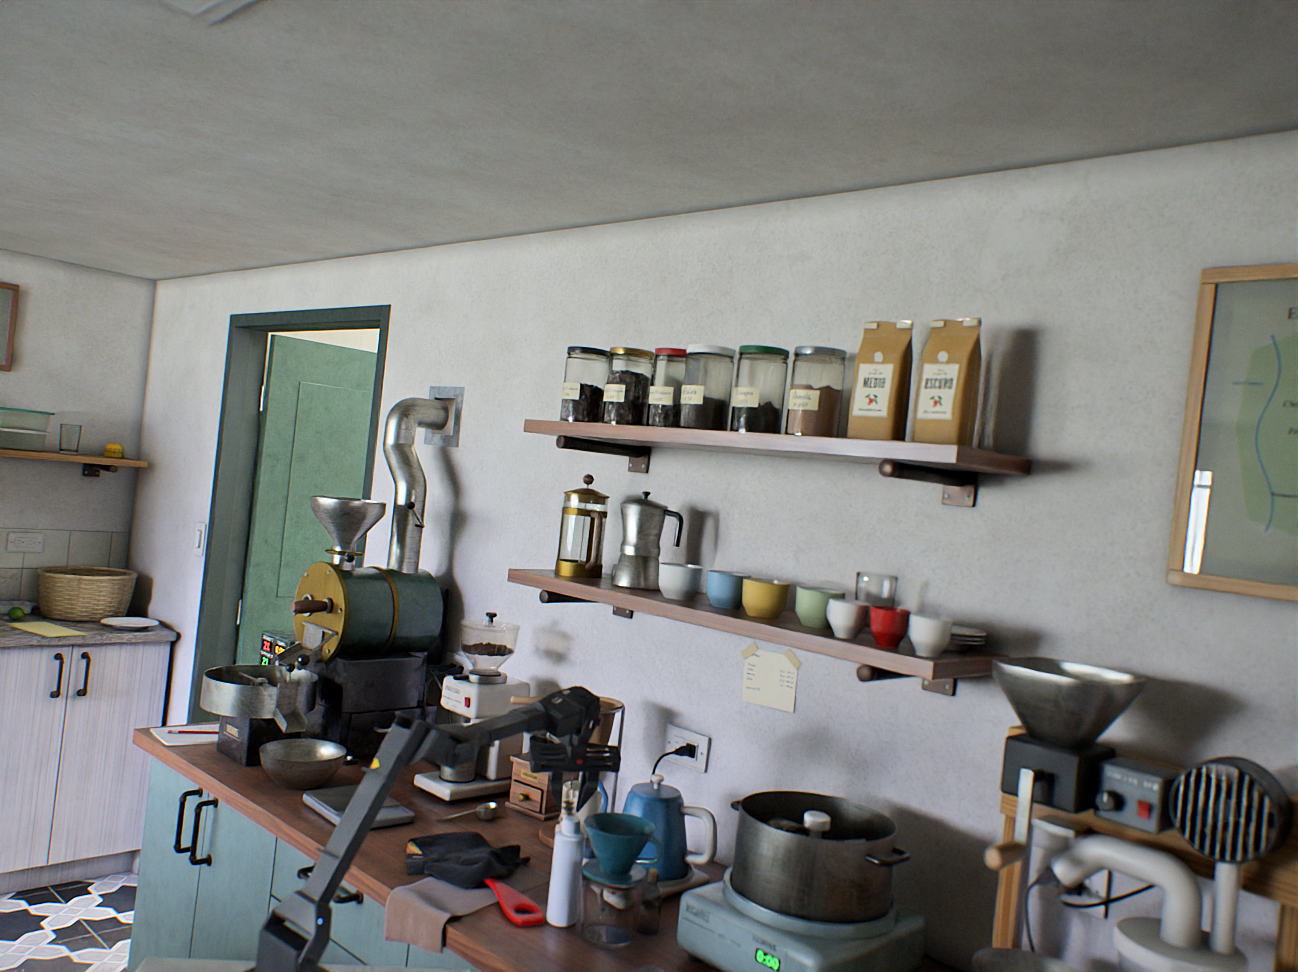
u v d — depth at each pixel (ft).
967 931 5.848
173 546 13.465
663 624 7.567
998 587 5.855
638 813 6.439
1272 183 5.070
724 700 7.134
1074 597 5.566
